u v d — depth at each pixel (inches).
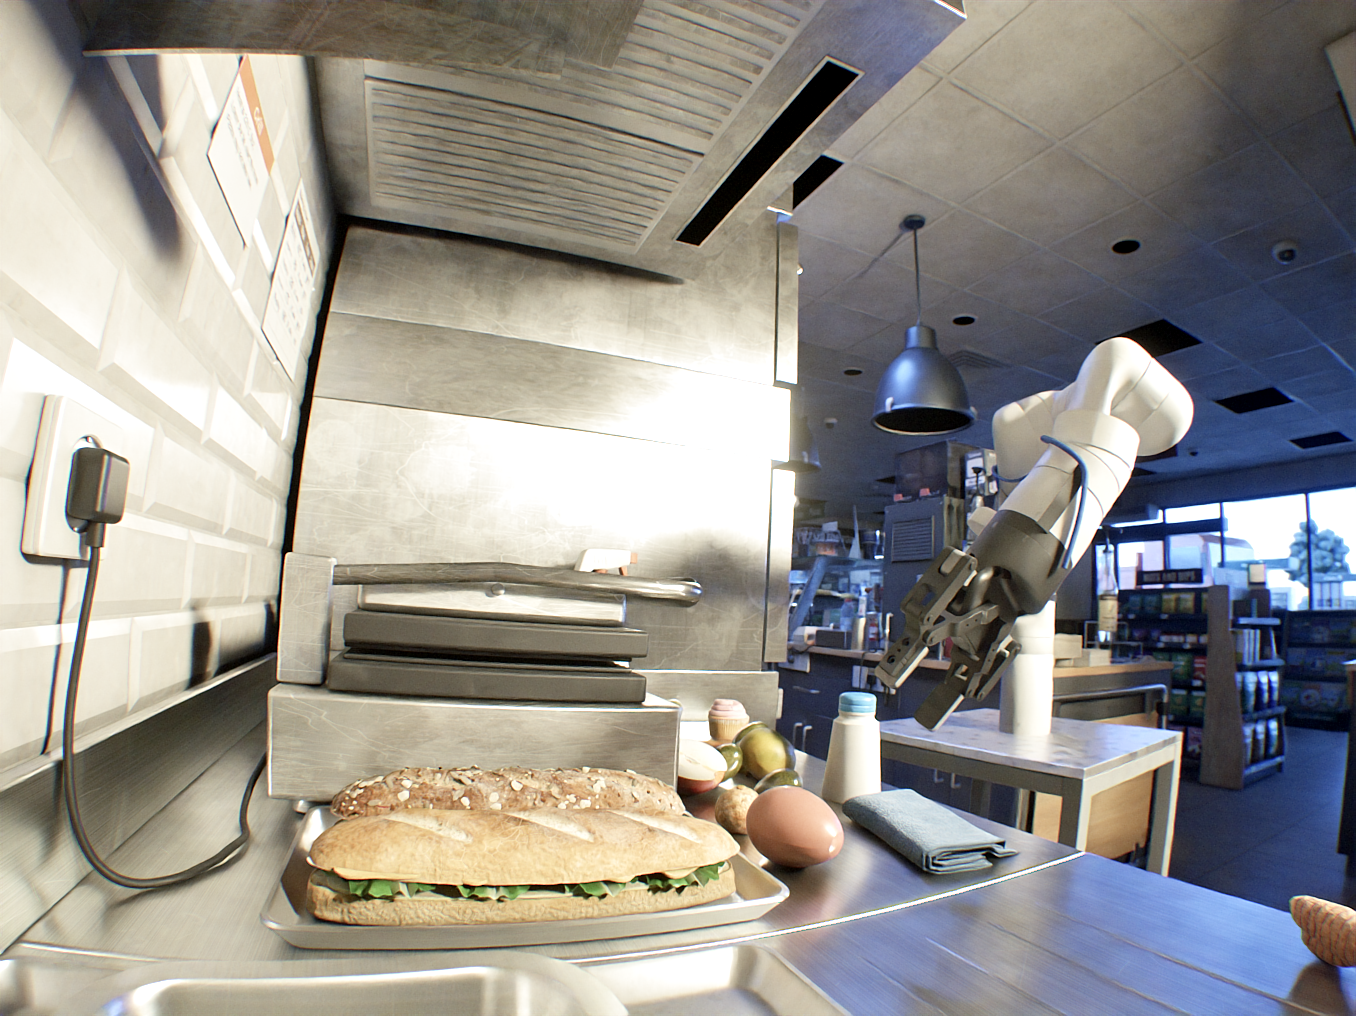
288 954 10.54
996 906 15.02
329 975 6.50
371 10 10.90
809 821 17.59
